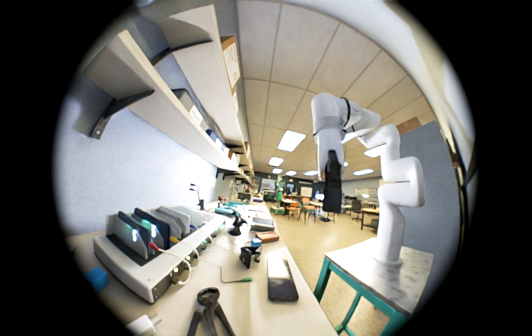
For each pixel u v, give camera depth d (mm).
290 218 3823
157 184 356
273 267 230
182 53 222
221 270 190
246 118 2147
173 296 74
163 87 128
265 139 3102
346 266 191
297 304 109
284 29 529
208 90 445
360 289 110
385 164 271
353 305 205
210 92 460
